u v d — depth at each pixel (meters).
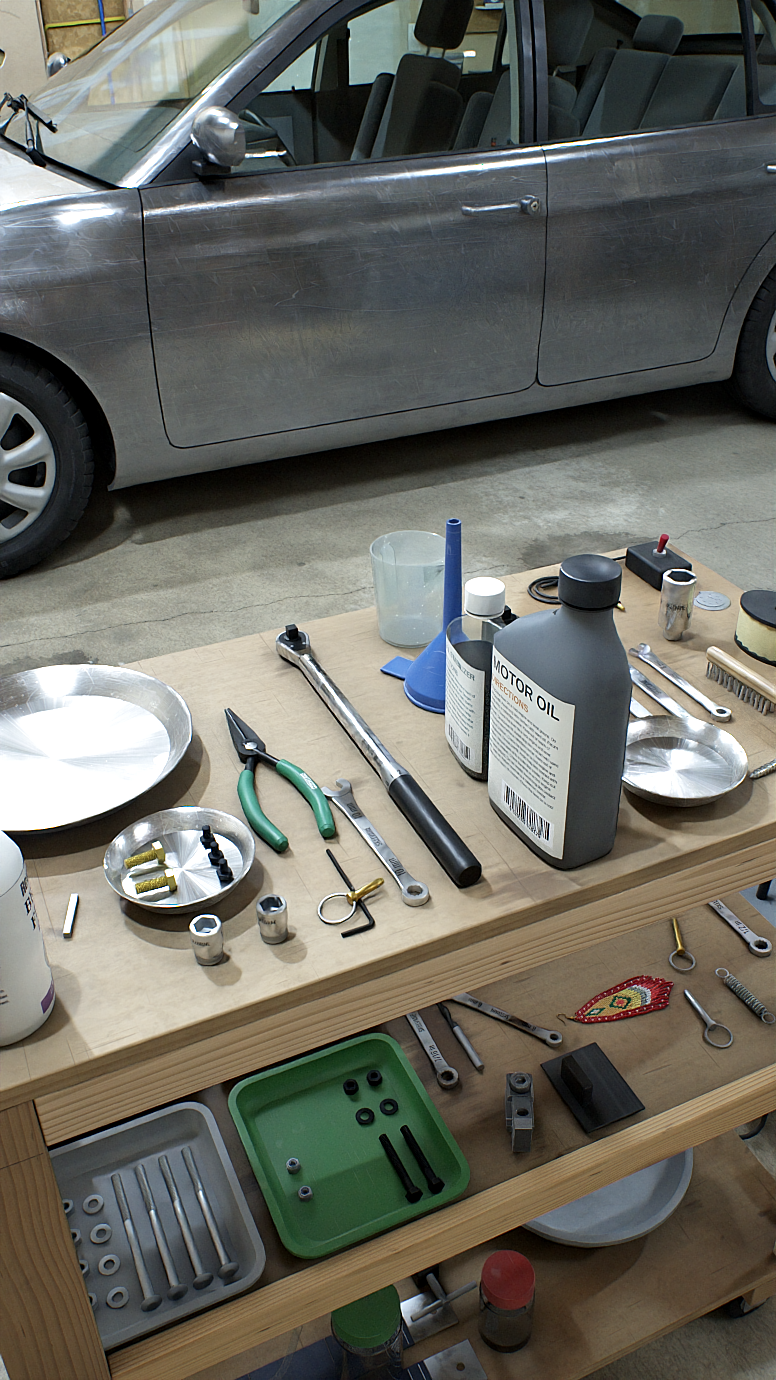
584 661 0.743
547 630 0.762
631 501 3.451
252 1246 0.945
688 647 1.088
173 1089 0.739
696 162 3.307
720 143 3.321
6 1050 0.702
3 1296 0.768
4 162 2.959
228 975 0.750
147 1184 1.004
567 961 1.230
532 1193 0.991
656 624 1.125
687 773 0.907
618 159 3.207
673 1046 1.134
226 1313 0.905
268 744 0.966
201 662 1.077
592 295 3.358
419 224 3.040
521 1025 1.152
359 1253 0.944
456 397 3.350
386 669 1.054
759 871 0.897
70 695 1.012
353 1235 0.949
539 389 3.460
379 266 3.047
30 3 4.816
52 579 3.076
